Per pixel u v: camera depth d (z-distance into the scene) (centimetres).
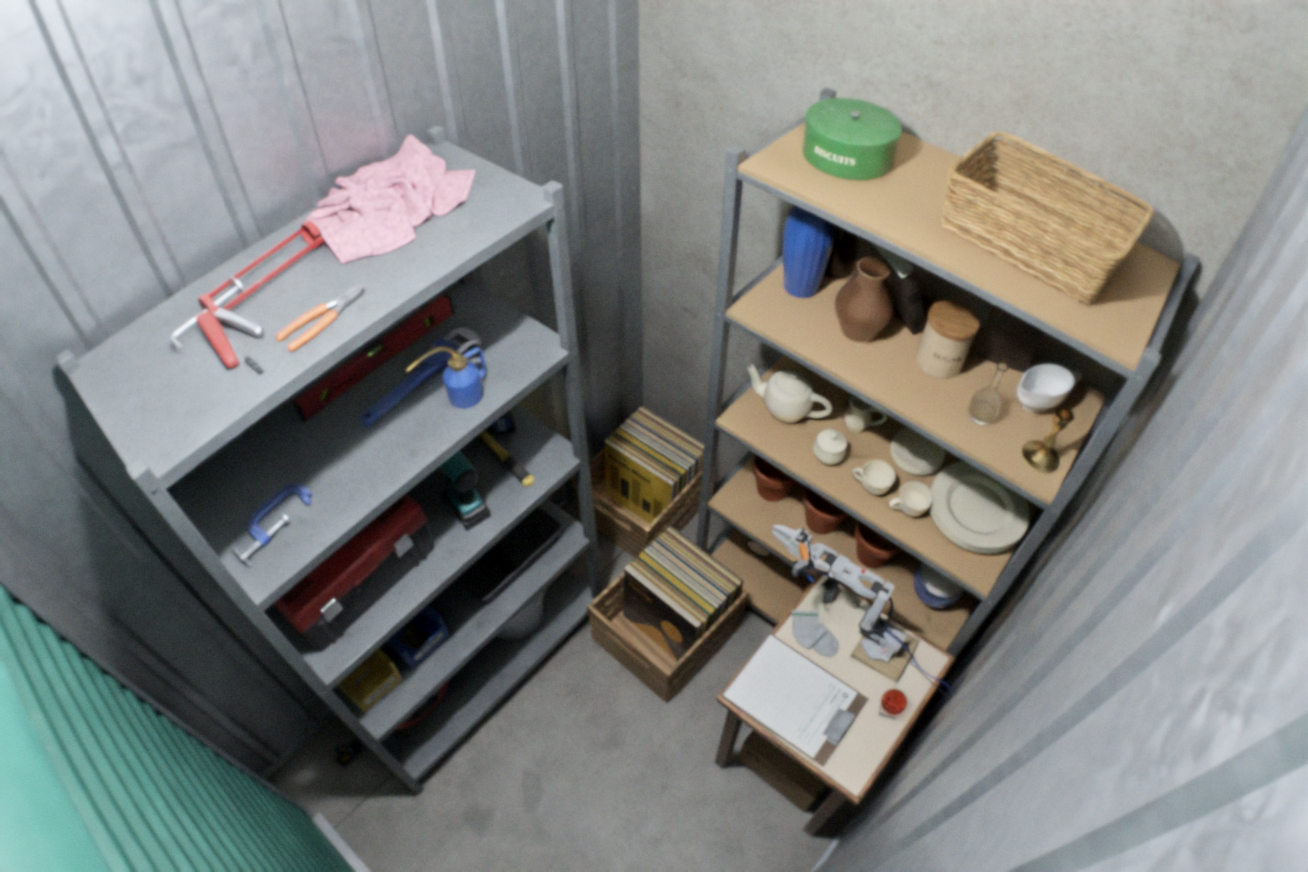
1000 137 152.8
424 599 182.9
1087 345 125.1
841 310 174.2
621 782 241.3
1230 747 27.2
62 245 114.2
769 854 225.7
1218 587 42.6
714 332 194.1
